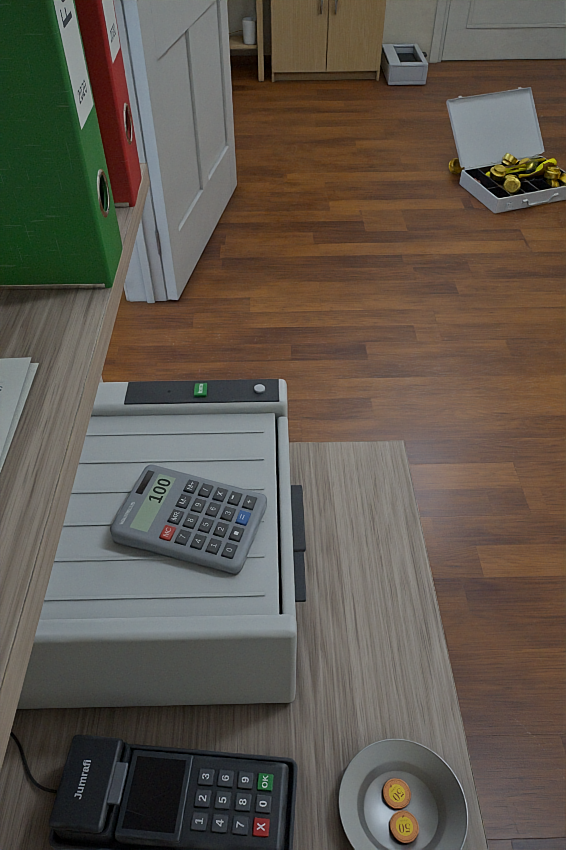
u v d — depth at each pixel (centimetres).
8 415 41.1
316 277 267.1
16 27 38.5
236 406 83.7
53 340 46.8
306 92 410.6
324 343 237.4
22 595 32.7
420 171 333.1
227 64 279.8
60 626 62.3
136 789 64.4
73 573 68.2
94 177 46.6
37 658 63.9
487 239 286.7
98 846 63.6
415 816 65.5
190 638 61.8
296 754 69.8
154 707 73.4
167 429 82.5
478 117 319.9
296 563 80.0
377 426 208.2
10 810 66.3
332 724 71.9
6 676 29.8
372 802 66.4
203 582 67.4
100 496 75.2
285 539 71.2
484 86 415.6
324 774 68.4
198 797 64.1
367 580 84.3
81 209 46.6
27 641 32.4
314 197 314.6
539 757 139.8
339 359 231.2
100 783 62.7
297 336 240.4
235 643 62.5
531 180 310.0
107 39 51.0
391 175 330.2
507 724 144.5
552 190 304.5
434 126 372.4
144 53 194.3
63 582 67.5
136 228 61.0
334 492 94.4
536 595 166.4
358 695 74.1
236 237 289.4
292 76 424.2
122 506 71.6
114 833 62.8
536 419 209.9
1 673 29.9
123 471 77.8
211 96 268.3
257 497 73.1
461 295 257.6
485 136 320.9
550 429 206.8
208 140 272.0
